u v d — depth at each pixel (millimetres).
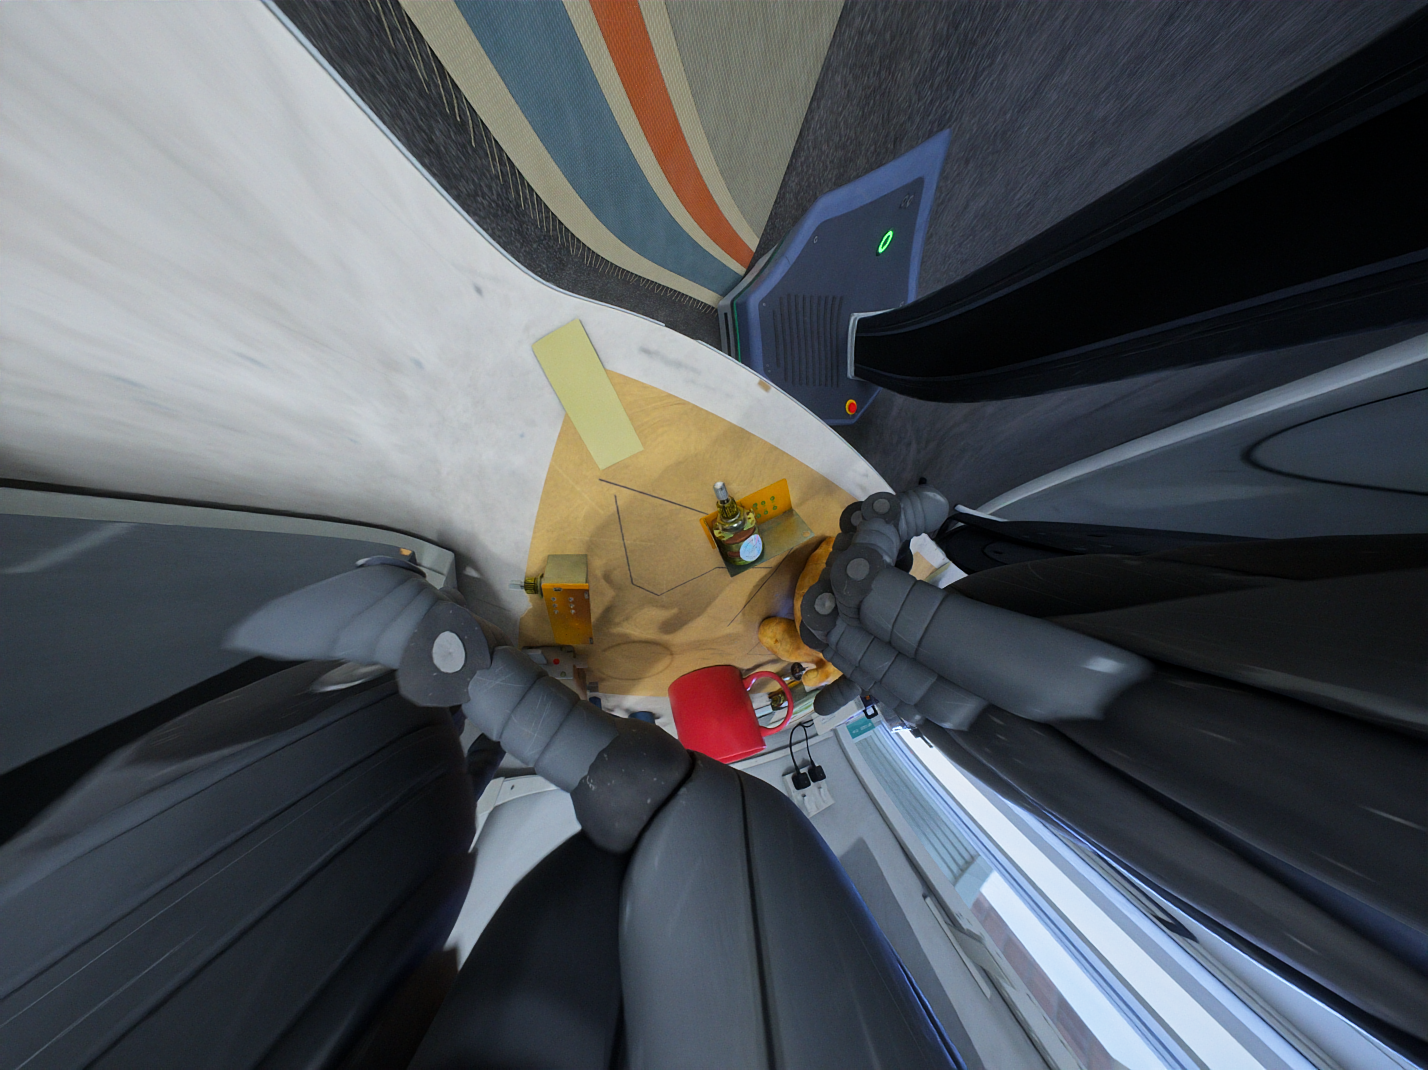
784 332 544
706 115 483
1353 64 279
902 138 568
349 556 80
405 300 76
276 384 86
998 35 561
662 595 193
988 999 499
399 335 79
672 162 491
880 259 472
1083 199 728
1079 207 734
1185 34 648
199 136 68
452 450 108
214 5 63
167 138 68
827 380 633
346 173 68
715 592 202
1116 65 633
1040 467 1436
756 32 474
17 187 73
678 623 216
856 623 58
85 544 72
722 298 659
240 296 77
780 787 524
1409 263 263
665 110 472
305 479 102
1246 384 1290
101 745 56
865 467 163
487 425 108
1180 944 973
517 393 104
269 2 63
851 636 61
